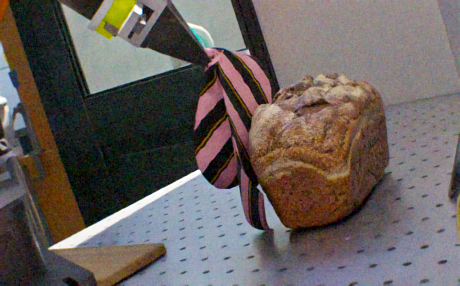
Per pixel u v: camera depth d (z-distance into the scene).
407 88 1.027
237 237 0.659
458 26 0.474
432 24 0.973
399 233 0.534
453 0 0.468
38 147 2.675
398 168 0.710
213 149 0.639
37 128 2.659
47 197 2.758
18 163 2.880
